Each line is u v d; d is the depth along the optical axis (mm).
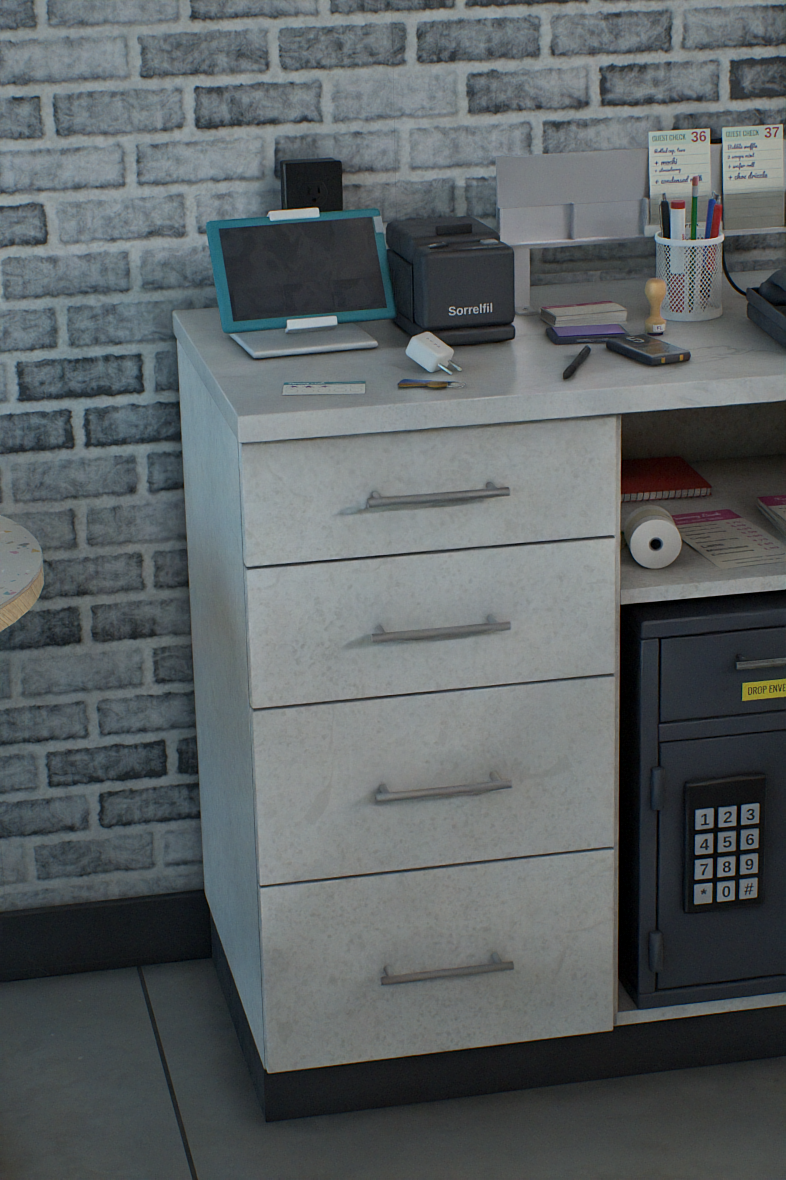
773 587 2977
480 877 2992
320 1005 3001
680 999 3117
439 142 3255
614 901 3062
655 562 3004
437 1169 3006
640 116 3299
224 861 3239
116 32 3130
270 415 2746
